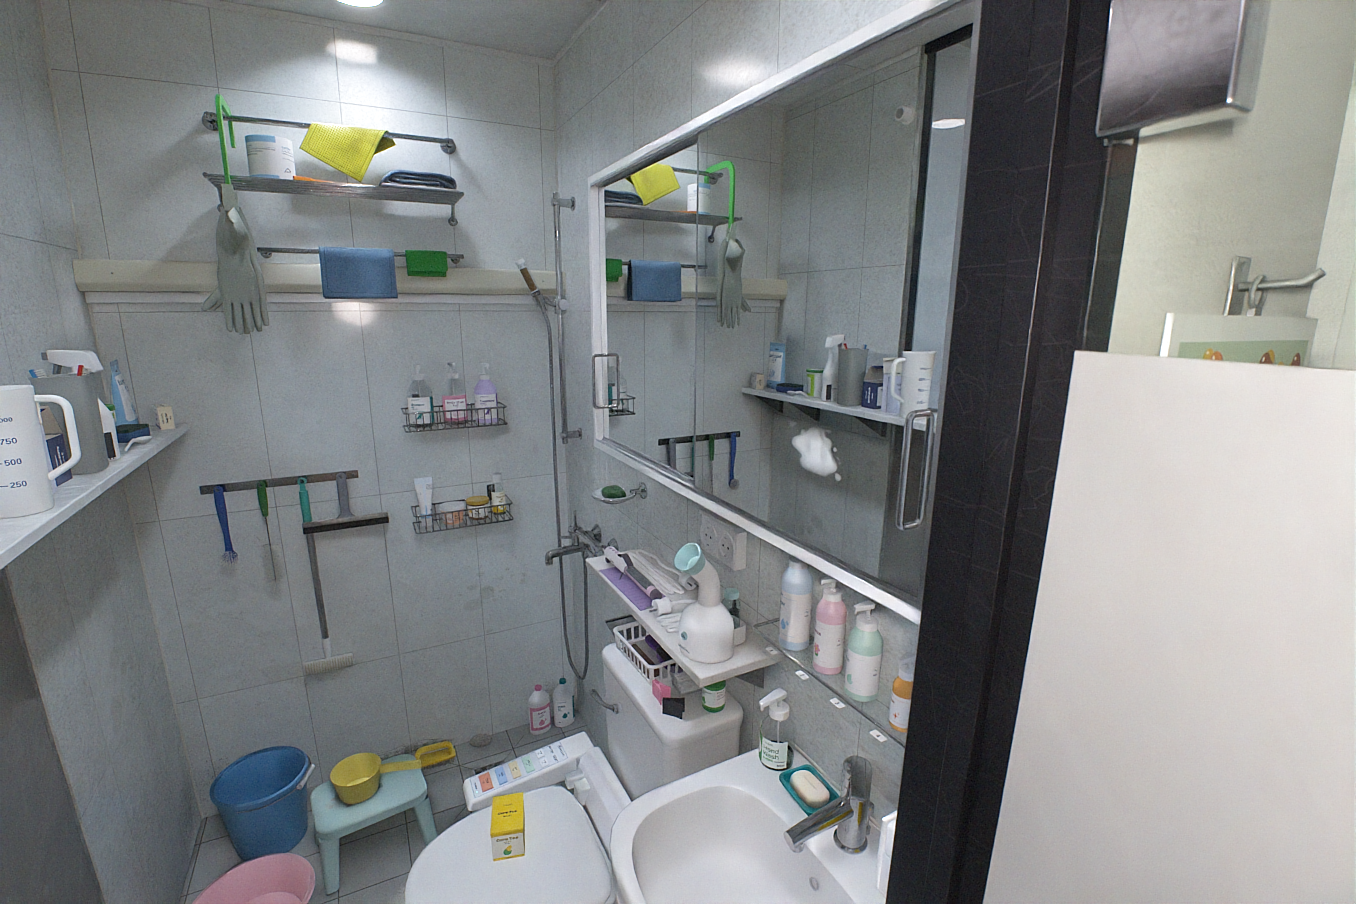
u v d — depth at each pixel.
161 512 1.728
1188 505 0.266
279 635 1.946
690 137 0.961
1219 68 0.235
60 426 1.123
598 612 2.153
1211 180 0.360
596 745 2.328
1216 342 0.371
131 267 1.537
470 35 1.792
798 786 1.029
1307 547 0.228
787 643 1.019
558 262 1.950
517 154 1.989
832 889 0.893
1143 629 0.287
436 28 1.744
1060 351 0.333
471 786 1.527
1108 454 0.296
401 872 1.773
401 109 1.806
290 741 2.027
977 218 0.369
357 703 2.109
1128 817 0.300
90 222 1.525
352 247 1.732
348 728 2.112
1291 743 0.237
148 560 1.735
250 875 1.671
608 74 1.607
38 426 0.928
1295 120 0.400
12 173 1.229
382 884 1.732
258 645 1.922
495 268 2.032
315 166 1.734
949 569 0.415
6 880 0.958
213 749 1.918
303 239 1.758
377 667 2.117
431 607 2.166
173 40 1.526
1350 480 0.215
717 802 1.071
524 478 2.232
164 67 1.529
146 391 1.655
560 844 1.347
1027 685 0.349
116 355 1.607
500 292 2.004
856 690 0.881
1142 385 0.279
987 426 0.378
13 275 1.203
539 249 2.087
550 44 1.859
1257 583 0.244
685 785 1.064
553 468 2.277
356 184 1.616
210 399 1.730
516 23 1.718
